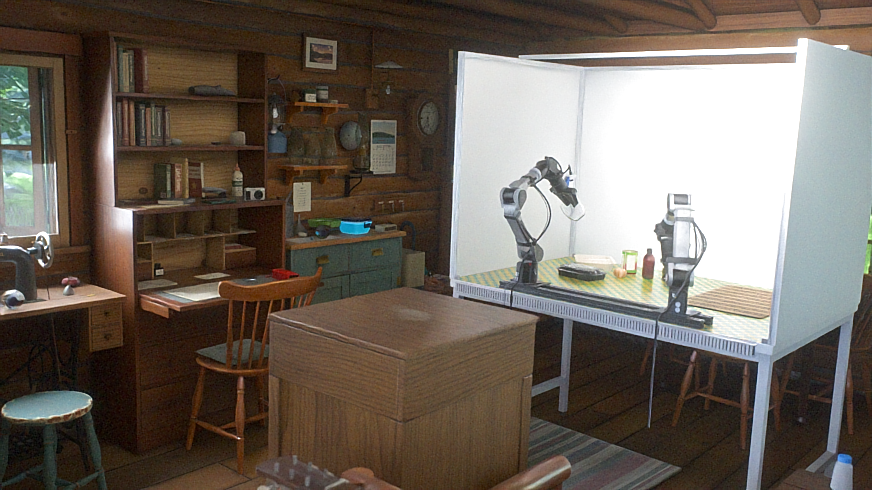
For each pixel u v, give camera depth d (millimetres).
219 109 4238
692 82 3789
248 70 4231
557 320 6309
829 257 2997
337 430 2056
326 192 4907
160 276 3984
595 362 5395
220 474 3543
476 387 2096
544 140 4000
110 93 3556
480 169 3655
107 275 3731
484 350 2102
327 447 2088
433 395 1965
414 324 2126
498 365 2160
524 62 3762
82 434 3916
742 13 5273
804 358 4315
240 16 4290
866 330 4306
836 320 3195
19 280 3356
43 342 3735
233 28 4276
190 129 4124
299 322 2109
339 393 2029
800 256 2749
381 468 1963
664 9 4915
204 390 3940
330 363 2040
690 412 4523
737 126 3669
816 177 2765
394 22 5160
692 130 3811
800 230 2714
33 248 3396
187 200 3810
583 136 4202
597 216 4191
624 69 3991
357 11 4908
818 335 3076
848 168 3027
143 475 3510
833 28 5173
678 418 4423
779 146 3556
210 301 3518
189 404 3885
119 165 3863
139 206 3663
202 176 4080
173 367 3792
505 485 2088
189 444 3778
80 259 3802
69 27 3633
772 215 3603
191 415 3762
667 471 3712
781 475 3750
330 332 2031
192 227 4132
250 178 4309
